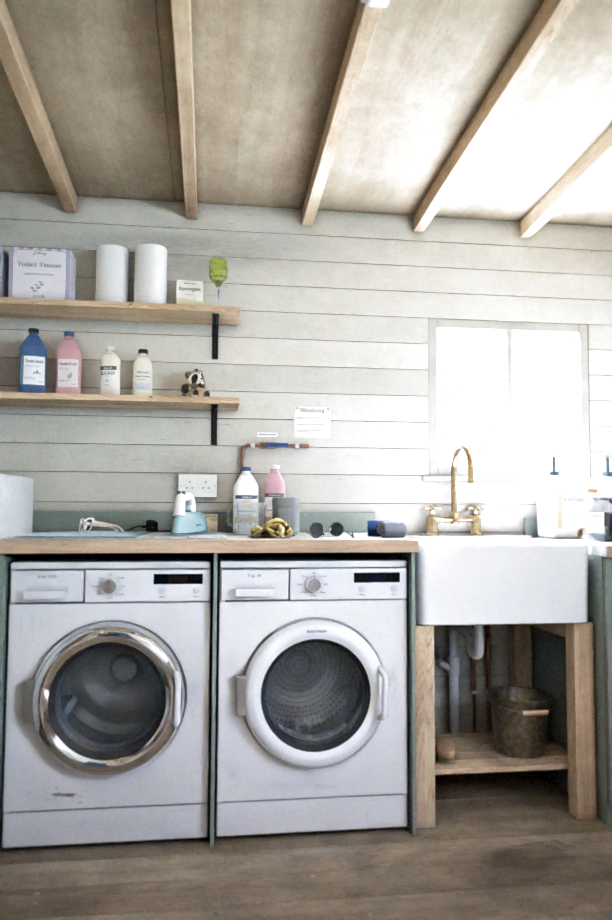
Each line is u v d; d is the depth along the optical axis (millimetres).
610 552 2341
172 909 1829
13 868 2028
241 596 2216
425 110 2278
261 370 2866
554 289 3047
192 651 2217
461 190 2785
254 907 1837
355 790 2254
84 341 2784
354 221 2953
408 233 2979
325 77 2117
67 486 2743
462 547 2347
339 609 2283
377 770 2267
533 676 2858
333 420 2892
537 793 2579
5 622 2150
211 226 2875
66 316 2736
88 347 2785
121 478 2770
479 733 2756
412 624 2279
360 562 2298
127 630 2156
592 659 2401
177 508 2338
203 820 2192
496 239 3027
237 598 2240
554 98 2219
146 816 2172
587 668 2396
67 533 2414
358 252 2947
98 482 2759
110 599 2191
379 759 2270
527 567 2372
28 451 2733
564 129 2383
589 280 3070
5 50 1897
